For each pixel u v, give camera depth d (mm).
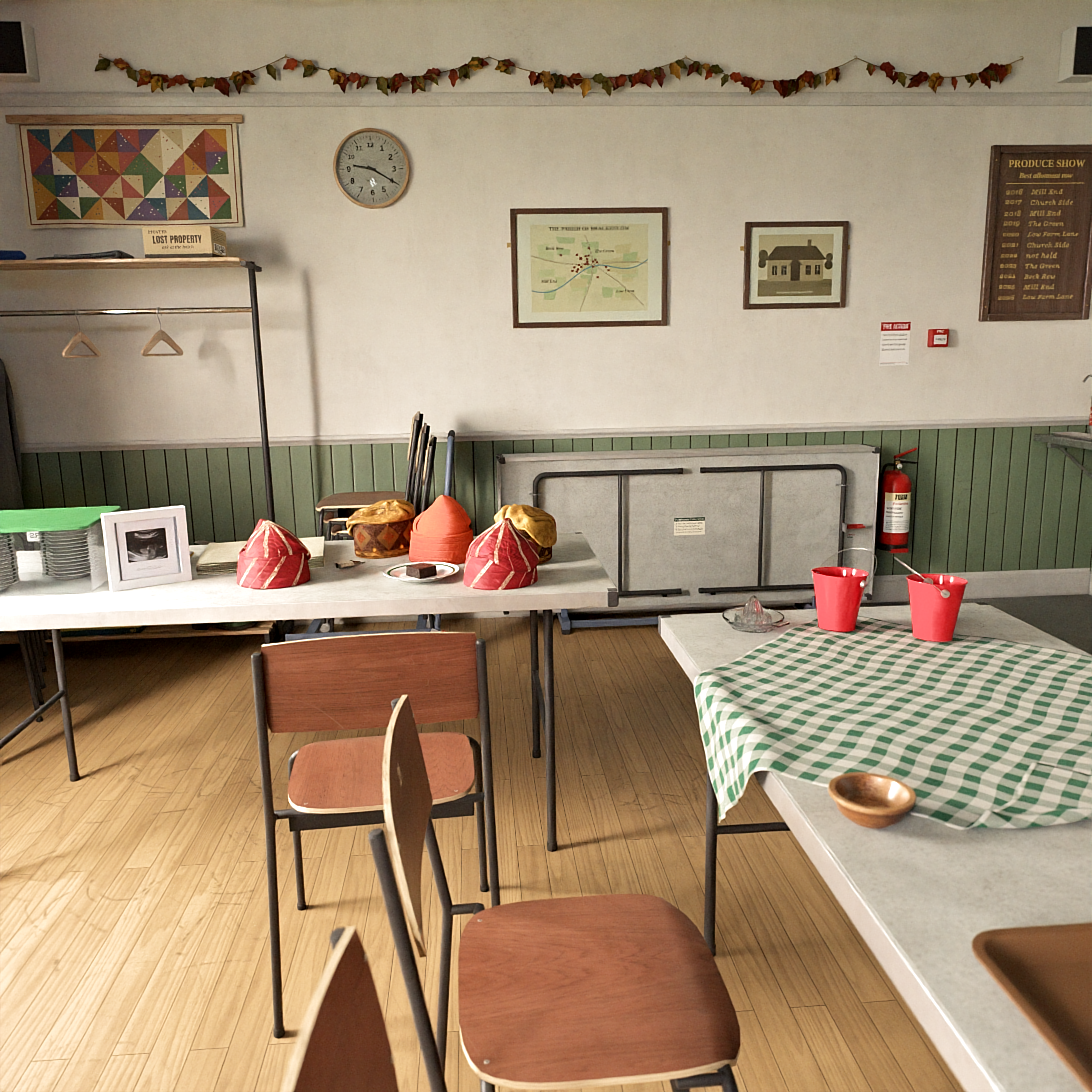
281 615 2260
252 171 4245
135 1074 1766
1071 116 4472
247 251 4311
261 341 4395
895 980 934
